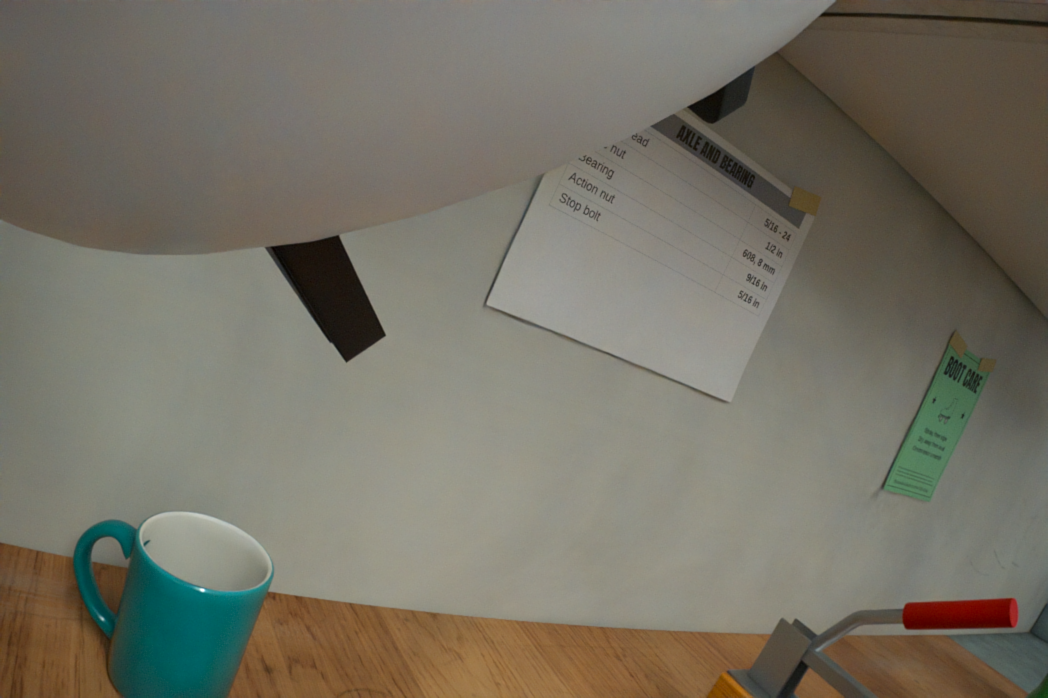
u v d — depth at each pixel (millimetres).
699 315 648
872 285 758
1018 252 769
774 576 859
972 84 456
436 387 553
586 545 686
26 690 332
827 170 668
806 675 814
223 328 463
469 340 553
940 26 405
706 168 596
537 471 627
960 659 1112
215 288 452
